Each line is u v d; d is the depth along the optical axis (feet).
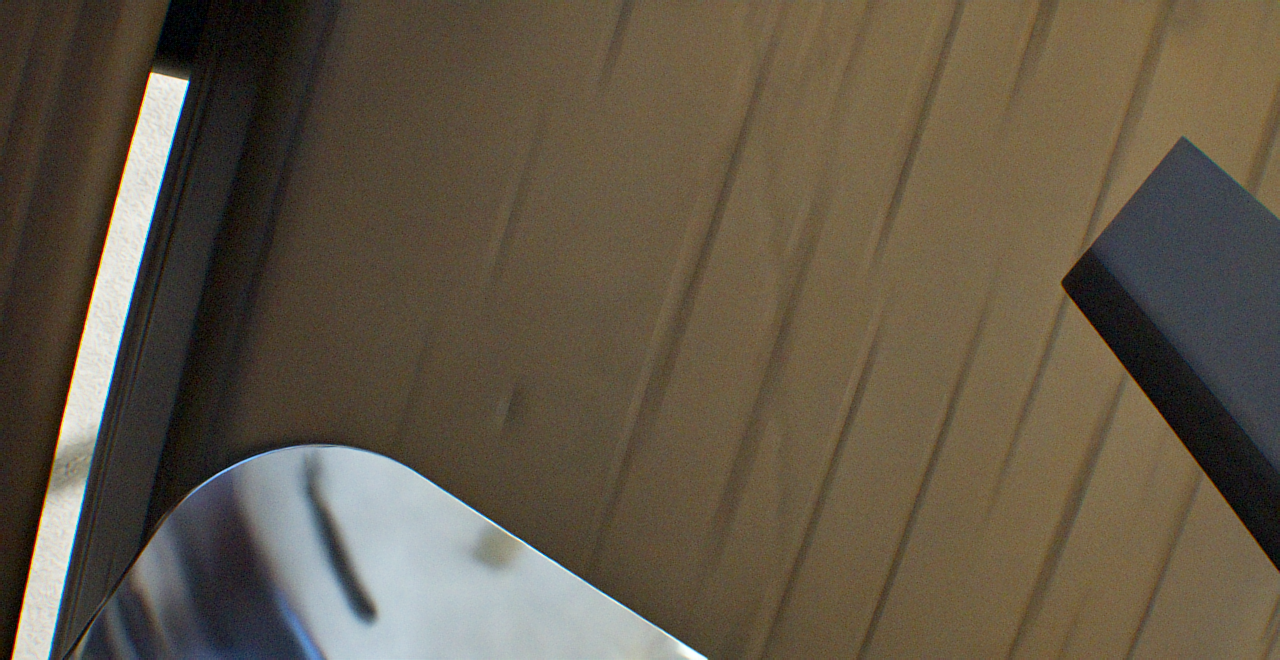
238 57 0.293
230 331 0.282
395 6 0.275
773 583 0.337
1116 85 0.335
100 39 0.256
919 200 0.325
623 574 0.323
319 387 0.288
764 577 0.336
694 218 0.307
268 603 0.293
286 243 0.279
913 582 0.351
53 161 0.259
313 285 0.283
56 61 0.255
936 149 0.323
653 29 0.294
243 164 0.281
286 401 0.287
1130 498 0.369
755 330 0.319
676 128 0.301
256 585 0.291
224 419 0.284
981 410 0.345
